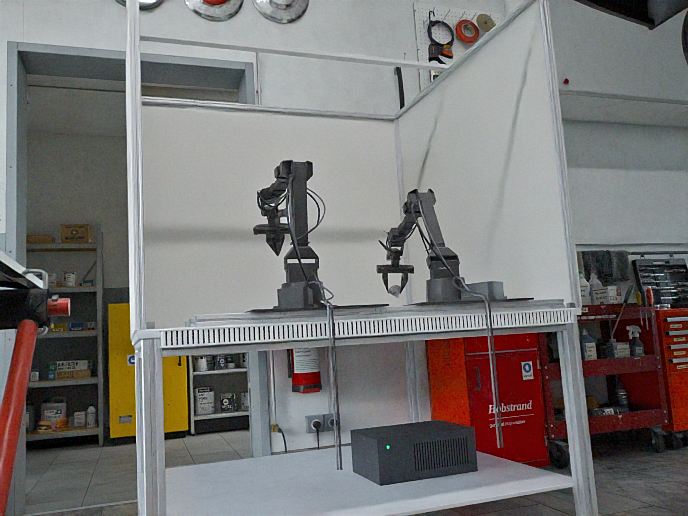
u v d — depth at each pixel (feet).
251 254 9.227
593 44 11.875
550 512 7.794
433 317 5.580
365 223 9.932
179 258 8.862
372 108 11.478
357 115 10.082
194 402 17.330
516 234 7.281
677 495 8.194
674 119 13.285
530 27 6.970
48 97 15.361
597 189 12.916
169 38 7.339
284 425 10.137
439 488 6.277
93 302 17.531
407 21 11.989
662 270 13.074
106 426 17.192
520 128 7.175
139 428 8.195
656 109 12.584
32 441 16.531
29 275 3.003
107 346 17.488
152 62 10.272
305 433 10.230
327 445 10.321
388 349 10.912
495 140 7.659
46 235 16.351
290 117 9.748
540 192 6.850
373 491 6.323
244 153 9.410
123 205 18.163
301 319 5.302
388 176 10.193
